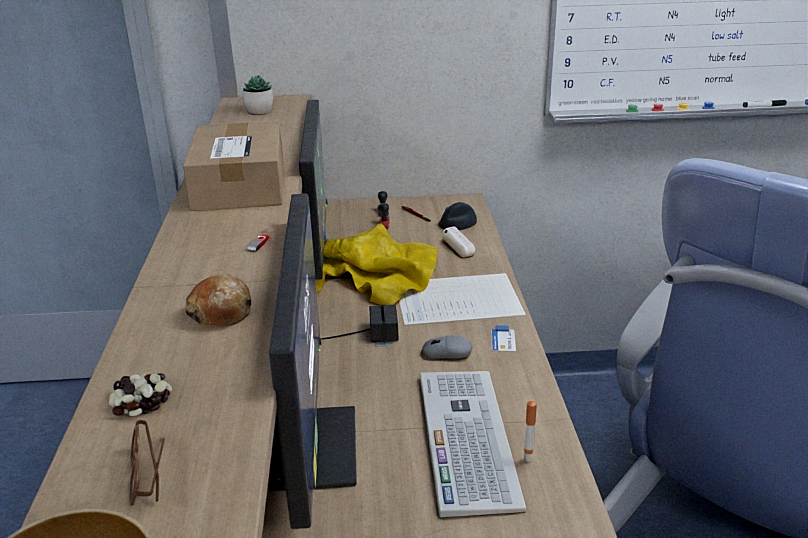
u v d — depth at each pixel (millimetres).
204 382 1131
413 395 1662
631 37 2374
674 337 1875
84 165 2593
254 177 1637
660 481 2472
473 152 2526
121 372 1156
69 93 2479
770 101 2462
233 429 1040
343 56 2352
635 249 2739
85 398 1104
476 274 2114
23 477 2537
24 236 2696
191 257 1471
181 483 955
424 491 1418
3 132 2522
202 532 886
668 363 1925
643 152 2569
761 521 2022
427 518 1362
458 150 2519
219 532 886
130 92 2491
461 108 2455
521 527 1341
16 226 2677
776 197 1504
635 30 2365
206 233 1560
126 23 2297
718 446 1925
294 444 1163
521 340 1835
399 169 2535
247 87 2213
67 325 2871
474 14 2322
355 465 1464
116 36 2408
